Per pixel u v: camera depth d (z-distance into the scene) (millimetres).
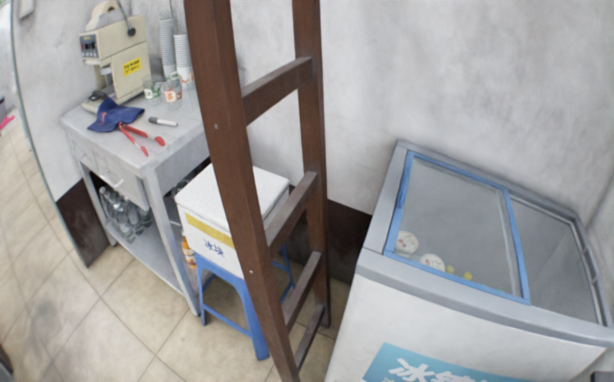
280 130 1116
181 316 1164
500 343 481
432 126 864
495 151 805
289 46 921
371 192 1090
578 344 388
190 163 965
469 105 777
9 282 877
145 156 705
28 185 1569
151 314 1132
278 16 876
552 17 518
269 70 998
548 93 633
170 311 1170
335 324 1252
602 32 429
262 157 1226
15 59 514
